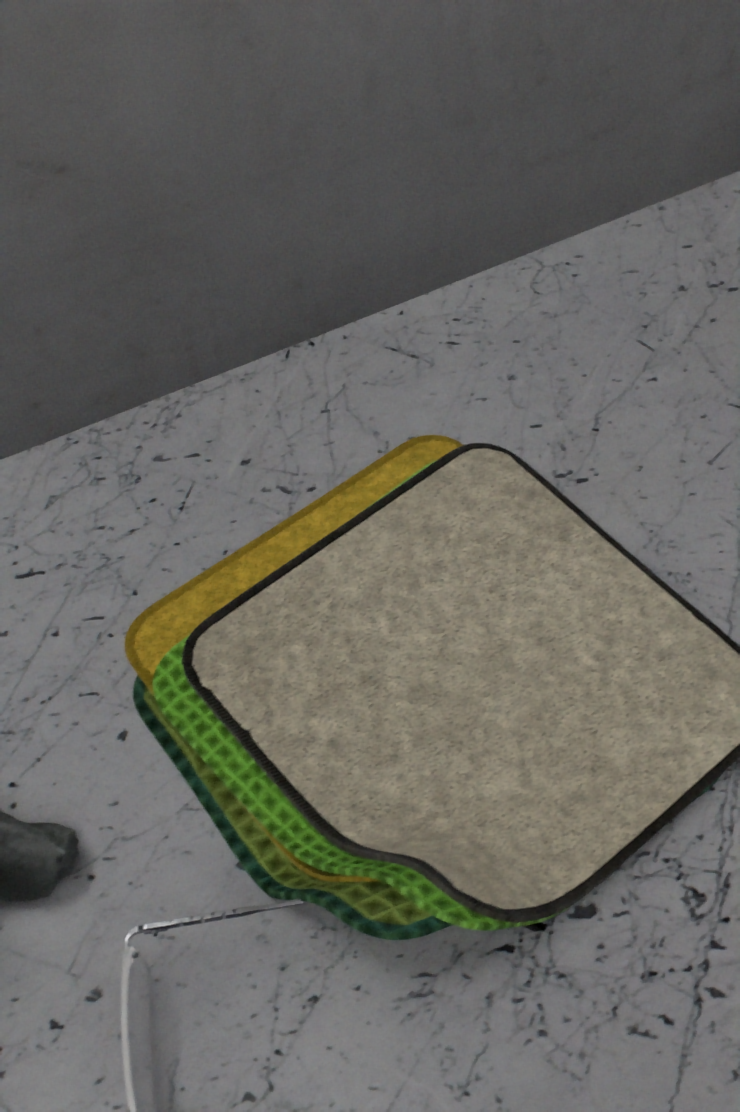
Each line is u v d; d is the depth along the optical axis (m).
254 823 0.429
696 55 0.777
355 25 0.629
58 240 0.640
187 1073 0.384
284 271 0.742
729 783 0.438
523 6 0.675
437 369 0.556
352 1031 0.391
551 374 0.553
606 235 0.606
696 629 0.469
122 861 0.424
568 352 0.561
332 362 0.559
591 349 0.562
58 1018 0.394
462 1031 0.390
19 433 0.736
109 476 0.523
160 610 0.480
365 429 0.536
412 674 0.455
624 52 0.742
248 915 0.413
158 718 0.453
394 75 0.667
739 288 0.584
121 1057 0.387
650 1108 0.377
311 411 0.542
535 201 0.809
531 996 0.396
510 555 0.485
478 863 0.400
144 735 0.452
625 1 0.710
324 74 0.643
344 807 0.424
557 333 0.568
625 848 0.416
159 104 0.607
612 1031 0.390
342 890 0.383
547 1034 0.390
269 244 0.718
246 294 0.741
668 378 0.551
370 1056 0.386
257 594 0.476
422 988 0.398
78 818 0.434
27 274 0.647
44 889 0.404
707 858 0.422
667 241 0.603
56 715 0.457
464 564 0.483
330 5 0.612
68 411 0.742
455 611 0.471
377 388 0.550
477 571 0.481
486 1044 0.388
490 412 0.541
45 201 0.617
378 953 0.405
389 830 0.417
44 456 0.529
